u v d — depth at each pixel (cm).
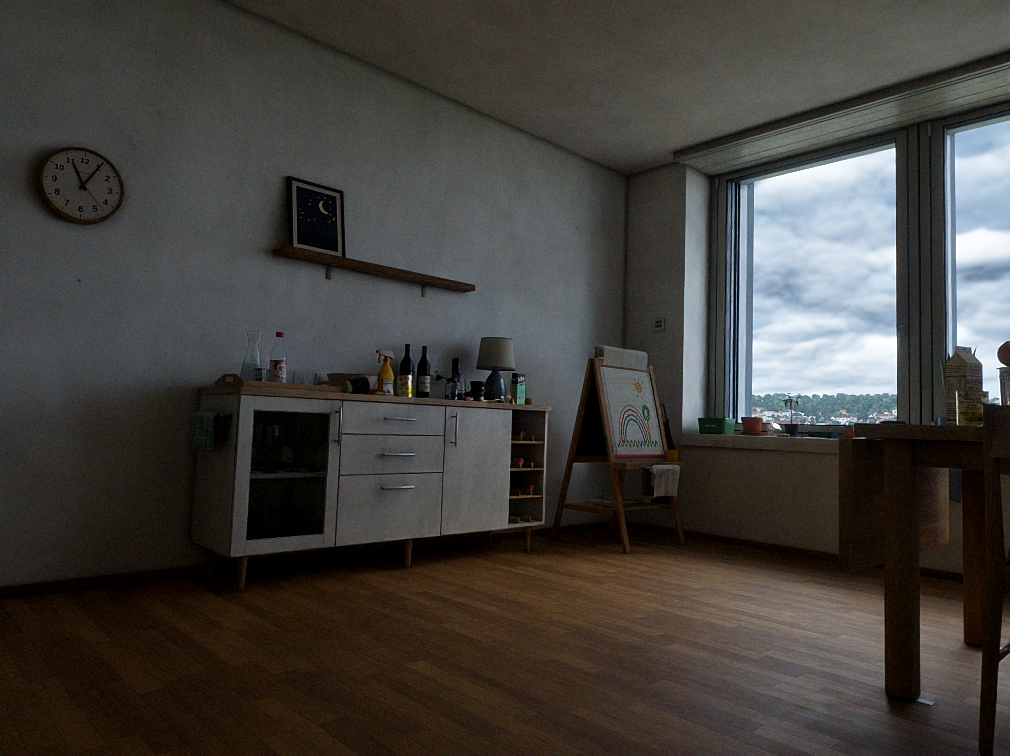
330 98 360.5
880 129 424.7
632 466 404.7
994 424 162.8
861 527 204.3
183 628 231.1
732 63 362.5
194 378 310.1
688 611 276.2
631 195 526.6
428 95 403.9
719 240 505.4
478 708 175.2
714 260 507.0
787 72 369.5
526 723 167.4
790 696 190.7
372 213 375.7
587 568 352.7
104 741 150.6
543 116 432.9
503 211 441.8
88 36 285.6
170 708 168.5
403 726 163.3
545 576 330.5
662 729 166.8
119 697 173.9
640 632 245.4
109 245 288.6
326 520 302.2
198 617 244.1
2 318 263.2
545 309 465.3
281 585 294.4
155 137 302.0
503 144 443.5
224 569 315.4
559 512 436.4
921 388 403.7
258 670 195.7
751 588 321.0
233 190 324.6
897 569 194.4
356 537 311.9
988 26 322.0
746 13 318.8
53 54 277.0
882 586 335.6
